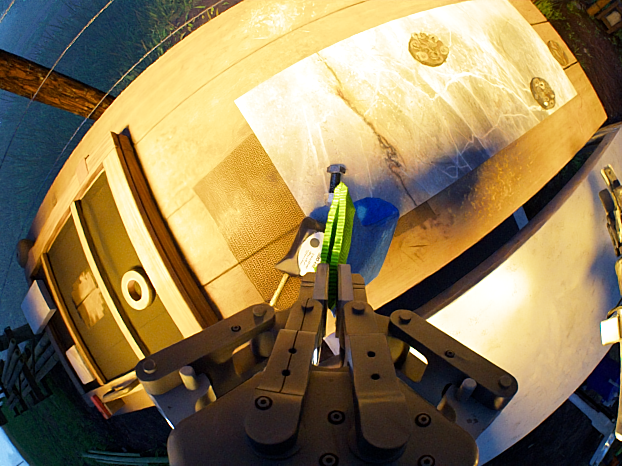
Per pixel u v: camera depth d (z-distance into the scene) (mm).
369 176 359
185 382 68
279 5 352
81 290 431
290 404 54
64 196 360
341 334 106
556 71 299
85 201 397
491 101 329
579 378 298
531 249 305
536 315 309
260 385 61
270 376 65
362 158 358
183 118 382
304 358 72
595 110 290
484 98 330
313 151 364
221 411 58
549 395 310
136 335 375
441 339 83
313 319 97
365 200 354
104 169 369
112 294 371
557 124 315
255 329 92
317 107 359
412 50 326
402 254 364
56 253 437
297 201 370
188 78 377
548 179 328
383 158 355
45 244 377
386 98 348
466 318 322
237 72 368
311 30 352
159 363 69
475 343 322
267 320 96
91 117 569
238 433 52
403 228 361
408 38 335
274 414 51
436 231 357
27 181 1294
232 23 363
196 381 70
